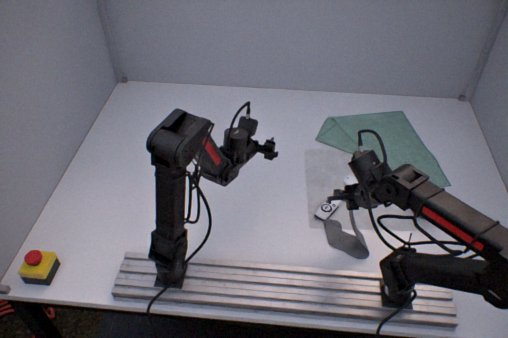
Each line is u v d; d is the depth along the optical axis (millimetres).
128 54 1726
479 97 1613
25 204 1224
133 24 1634
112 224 1272
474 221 759
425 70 1647
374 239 1231
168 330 1748
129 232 1251
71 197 1347
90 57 1551
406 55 1612
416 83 1689
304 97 1723
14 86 1141
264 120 1619
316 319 1061
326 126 1591
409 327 1044
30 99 1215
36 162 1264
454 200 800
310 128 1585
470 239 758
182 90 1759
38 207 1290
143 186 1380
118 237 1238
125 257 1146
